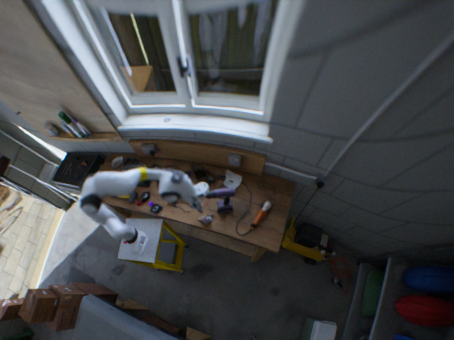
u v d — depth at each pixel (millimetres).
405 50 454
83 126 1073
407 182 702
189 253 2110
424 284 1059
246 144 933
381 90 498
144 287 2163
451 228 884
